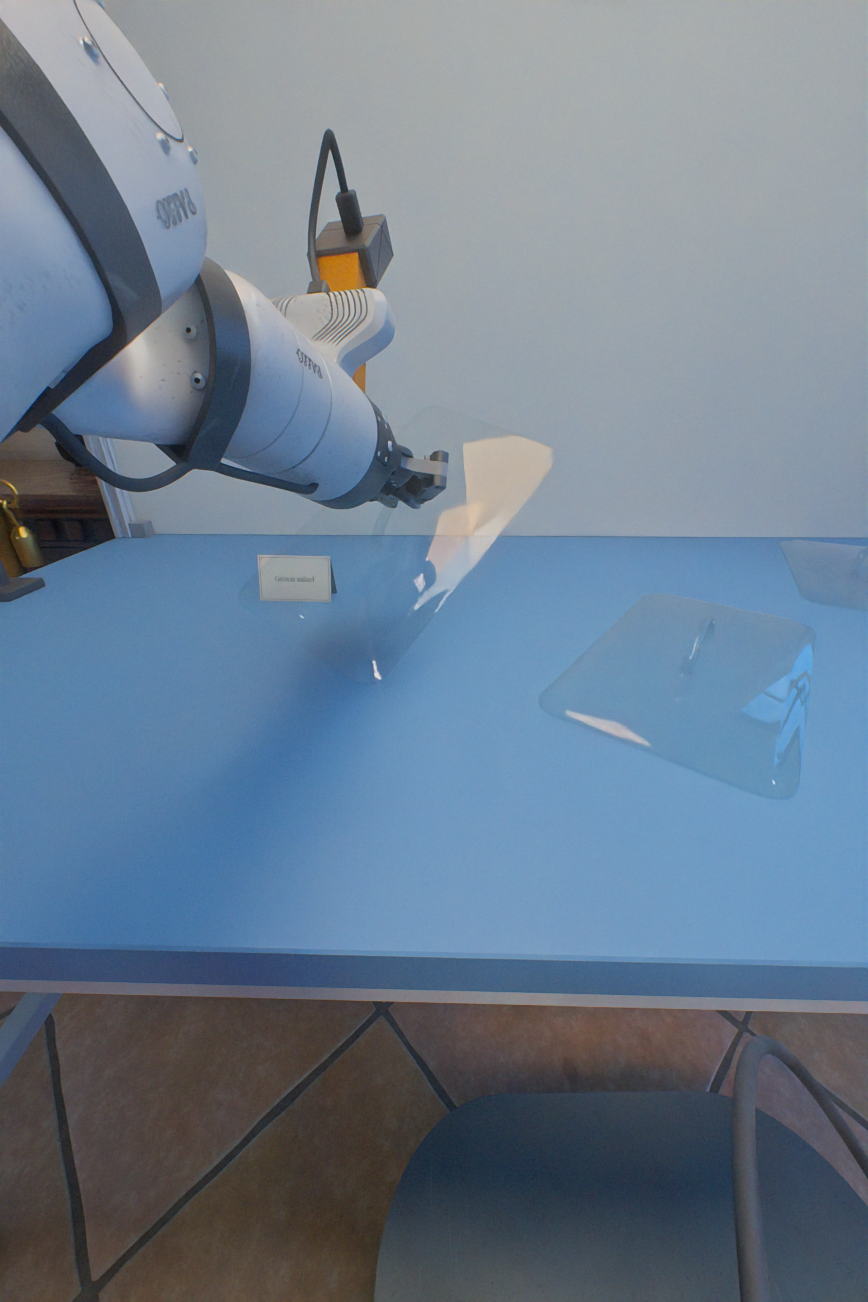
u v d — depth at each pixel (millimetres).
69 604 565
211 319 165
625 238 660
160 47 584
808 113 598
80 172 90
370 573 669
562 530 855
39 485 1038
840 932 212
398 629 501
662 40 572
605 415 765
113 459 804
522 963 205
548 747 327
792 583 630
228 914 220
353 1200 633
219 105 607
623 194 638
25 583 596
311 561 561
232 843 255
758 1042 147
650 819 270
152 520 863
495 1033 802
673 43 572
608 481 813
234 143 623
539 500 831
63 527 1000
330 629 501
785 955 203
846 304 689
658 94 593
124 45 109
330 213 654
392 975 212
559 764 312
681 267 673
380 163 629
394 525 857
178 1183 647
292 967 211
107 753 322
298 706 372
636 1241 414
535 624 512
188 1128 697
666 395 750
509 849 252
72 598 582
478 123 609
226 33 577
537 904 224
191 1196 638
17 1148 678
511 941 209
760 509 829
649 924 215
